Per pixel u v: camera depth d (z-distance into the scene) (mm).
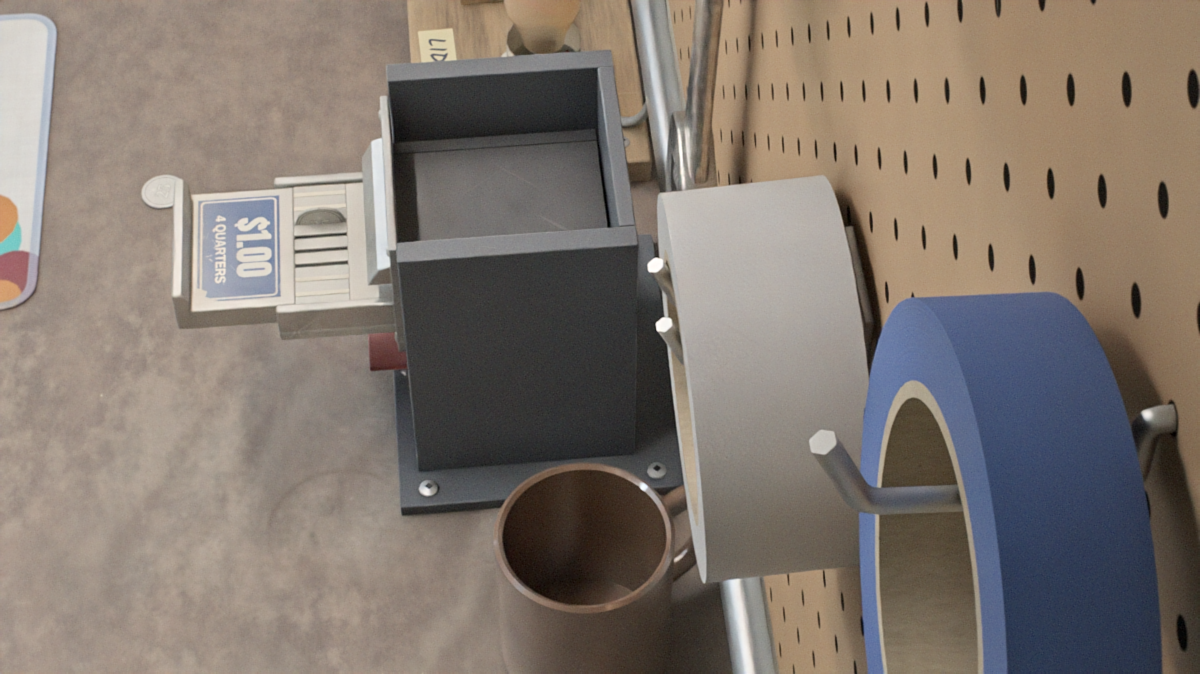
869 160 653
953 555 469
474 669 1144
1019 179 485
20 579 1176
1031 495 380
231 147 1361
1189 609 391
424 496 1198
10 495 1208
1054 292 463
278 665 1145
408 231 1143
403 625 1159
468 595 1170
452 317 1116
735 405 646
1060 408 390
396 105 1168
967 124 529
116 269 1303
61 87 1392
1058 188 454
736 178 954
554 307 1117
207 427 1235
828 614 792
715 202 679
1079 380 394
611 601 1161
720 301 651
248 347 1269
